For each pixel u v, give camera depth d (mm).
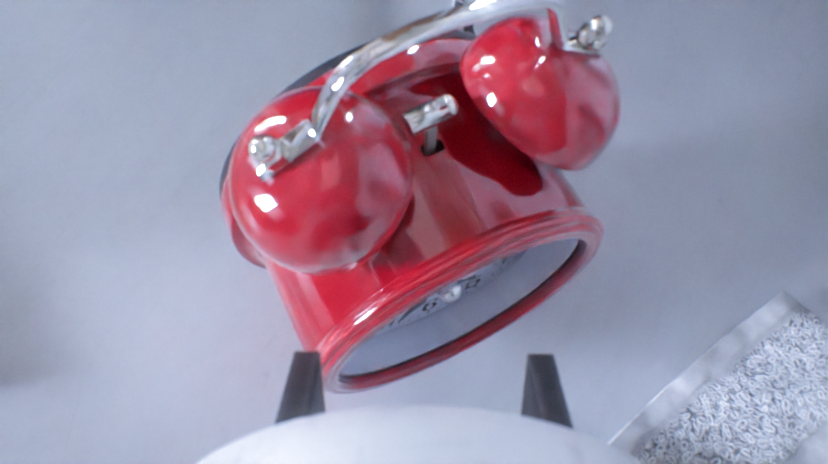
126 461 187
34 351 196
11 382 192
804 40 278
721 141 253
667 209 238
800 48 276
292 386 99
